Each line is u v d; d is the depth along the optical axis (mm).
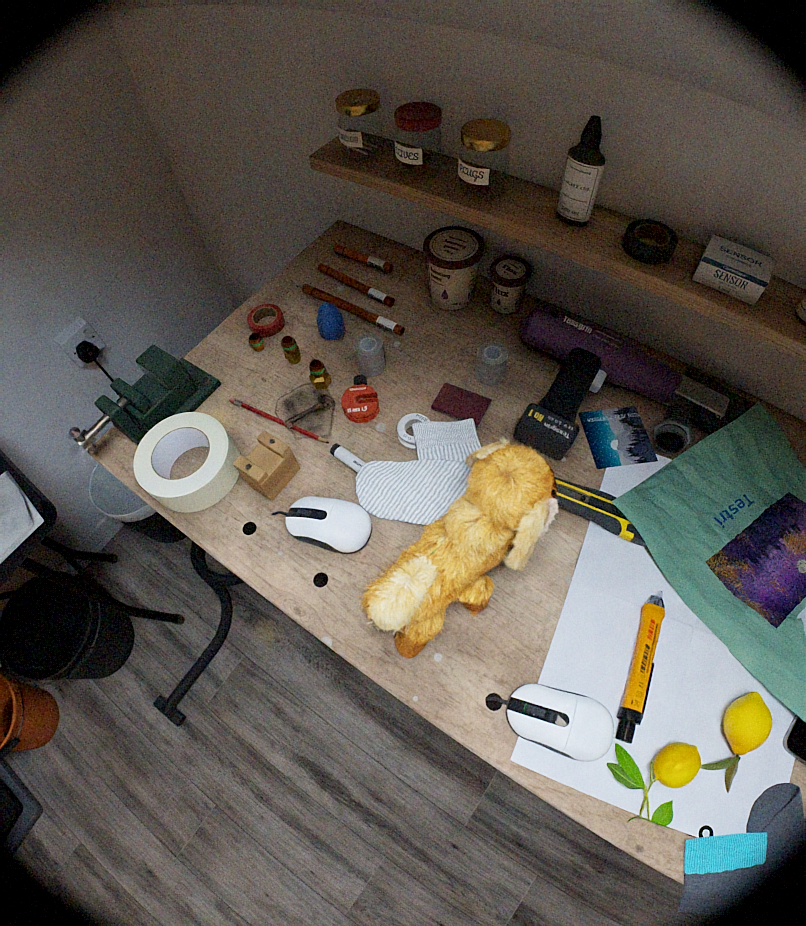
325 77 679
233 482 646
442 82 590
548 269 732
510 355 730
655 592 549
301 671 1314
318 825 1130
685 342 682
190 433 652
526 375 710
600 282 694
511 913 1009
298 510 594
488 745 486
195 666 1293
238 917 1027
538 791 462
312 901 1045
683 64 396
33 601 1237
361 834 1116
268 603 1410
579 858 1057
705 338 656
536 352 730
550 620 543
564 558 576
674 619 532
